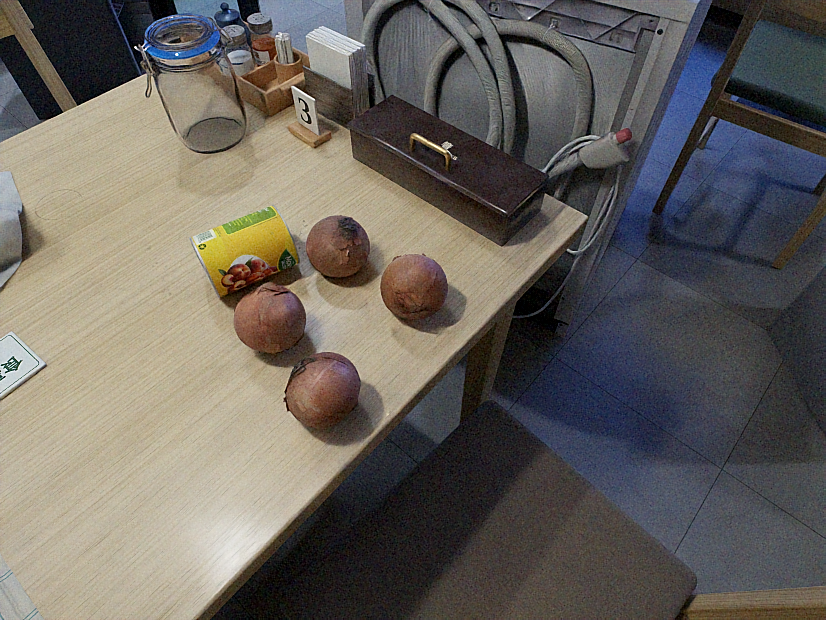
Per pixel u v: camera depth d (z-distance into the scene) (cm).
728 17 249.0
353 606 71.5
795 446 130.2
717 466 127.3
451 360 61.5
